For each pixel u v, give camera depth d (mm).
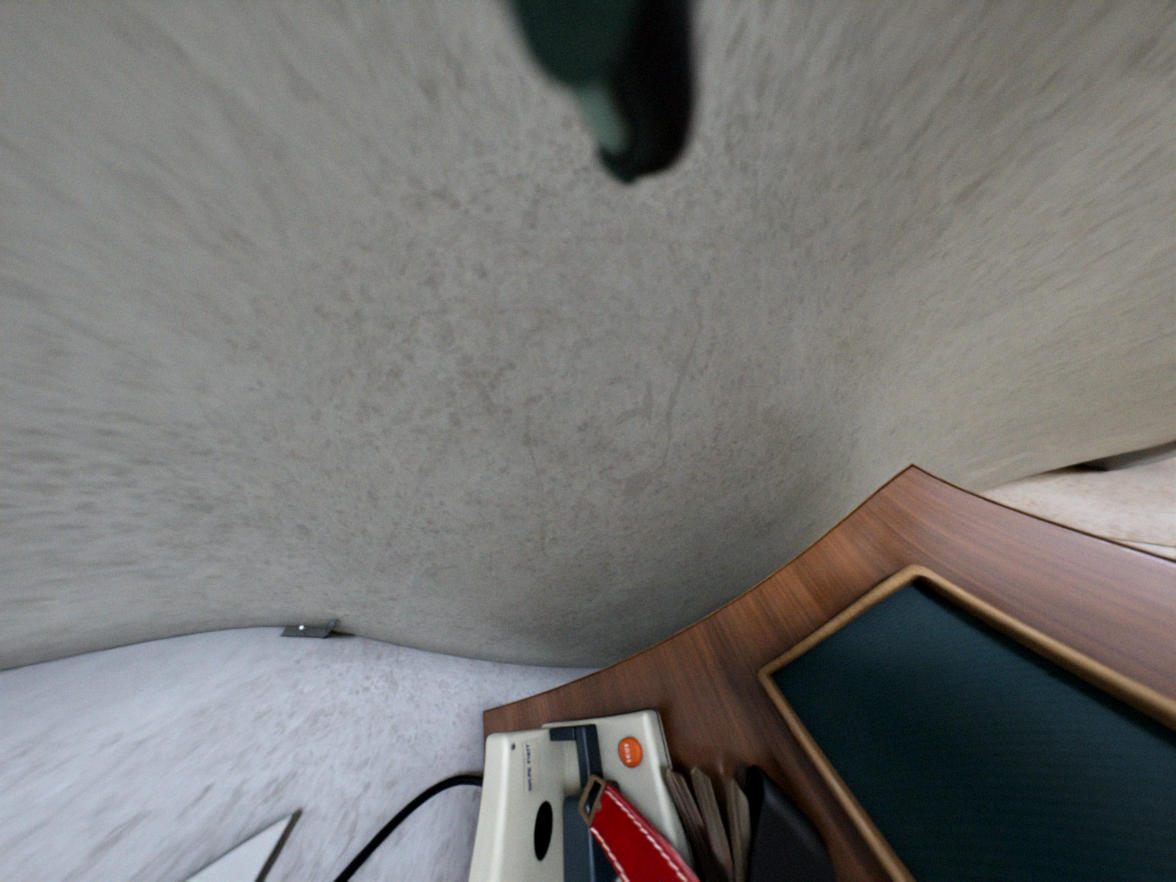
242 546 155
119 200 76
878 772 121
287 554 168
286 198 77
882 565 154
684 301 136
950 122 112
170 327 90
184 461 117
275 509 145
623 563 270
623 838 130
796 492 284
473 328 122
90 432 105
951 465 415
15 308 85
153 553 144
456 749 256
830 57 90
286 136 72
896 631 134
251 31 66
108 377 96
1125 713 108
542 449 170
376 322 107
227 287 86
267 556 165
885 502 168
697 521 258
